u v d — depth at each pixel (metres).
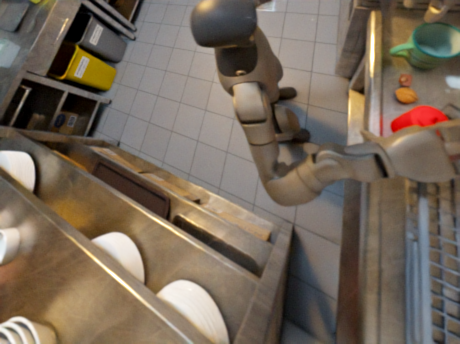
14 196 0.627
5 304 0.515
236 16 0.458
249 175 1.429
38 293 0.496
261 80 0.579
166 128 1.770
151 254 0.715
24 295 0.506
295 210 1.276
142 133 1.832
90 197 0.871
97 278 0.462
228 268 0.628
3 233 0.551
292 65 1.595
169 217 1.027
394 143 0.443
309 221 1.235
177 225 0.967
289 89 1.517
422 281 0.441
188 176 1.567
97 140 1.670
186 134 1.690
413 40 0.594
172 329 0.385
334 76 1.467
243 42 0.485
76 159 1.345
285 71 1.597
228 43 0.484
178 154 1.653
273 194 0.551
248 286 0.598
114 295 0.438
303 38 1.640
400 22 0.714
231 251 0.890
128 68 2.162
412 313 0.467
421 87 0.631
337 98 1.412
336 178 0.480
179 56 1.992
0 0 1.850
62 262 0.503
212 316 0.564
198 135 1.653
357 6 0.785
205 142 1.614
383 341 0.488
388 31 0.717
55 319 0.462
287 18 1.748
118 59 2.204
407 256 0.512
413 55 0.618
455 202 0.519
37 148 1.075
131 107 1.973
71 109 2.026
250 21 0.458
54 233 0.538
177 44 2.052
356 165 0.450
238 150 1.511
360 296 0.529
